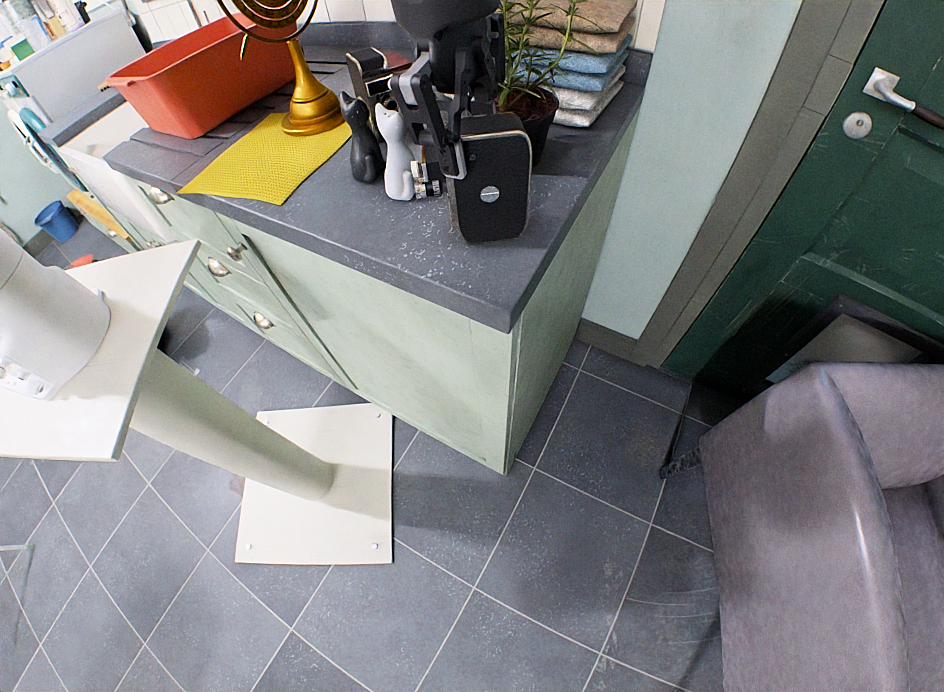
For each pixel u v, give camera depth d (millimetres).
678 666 798
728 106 583
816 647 375
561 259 484
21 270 298
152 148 638
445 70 232
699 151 679
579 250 609
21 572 919
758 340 957
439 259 389
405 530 1059
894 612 298
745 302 891
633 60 597
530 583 961
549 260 415
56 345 347
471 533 1047
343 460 1173
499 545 1024
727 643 588
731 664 556
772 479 560
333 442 1208
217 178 524
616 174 691
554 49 458
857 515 379
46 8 1257
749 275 827
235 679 814
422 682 828
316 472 1026
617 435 1182
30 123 1001
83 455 316
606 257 1036
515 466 1150
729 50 510
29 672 723
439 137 254
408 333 574
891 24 336
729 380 1145
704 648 814
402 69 710
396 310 529
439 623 914
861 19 358
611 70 492
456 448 1066
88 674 762
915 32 320
